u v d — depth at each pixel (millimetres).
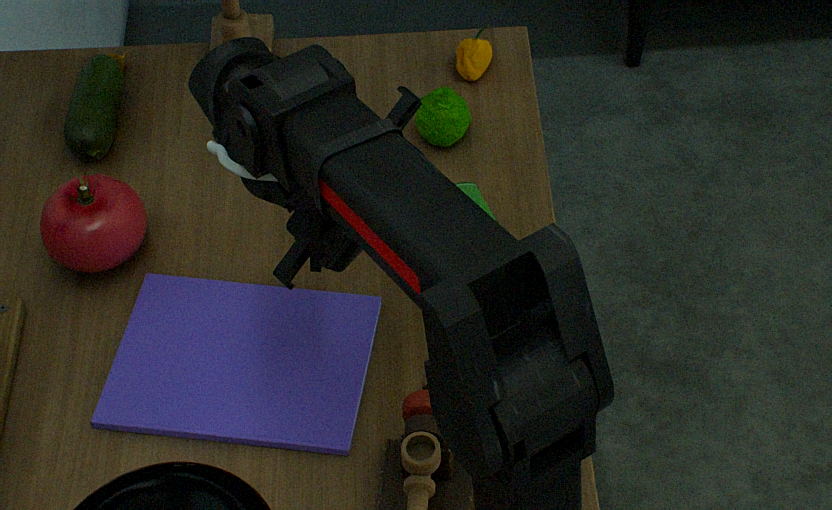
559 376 721
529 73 1484
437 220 731
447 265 704
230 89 861
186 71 1500
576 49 2806
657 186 2550
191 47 1526
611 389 737
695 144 2618
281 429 1180
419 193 750
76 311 1285
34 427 1202
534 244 702
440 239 719
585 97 2712
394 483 1131
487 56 1465
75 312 1284
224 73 920
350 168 773
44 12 2239
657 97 2706
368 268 1310
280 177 852
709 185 2548
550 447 758
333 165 778
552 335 735
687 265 2423
